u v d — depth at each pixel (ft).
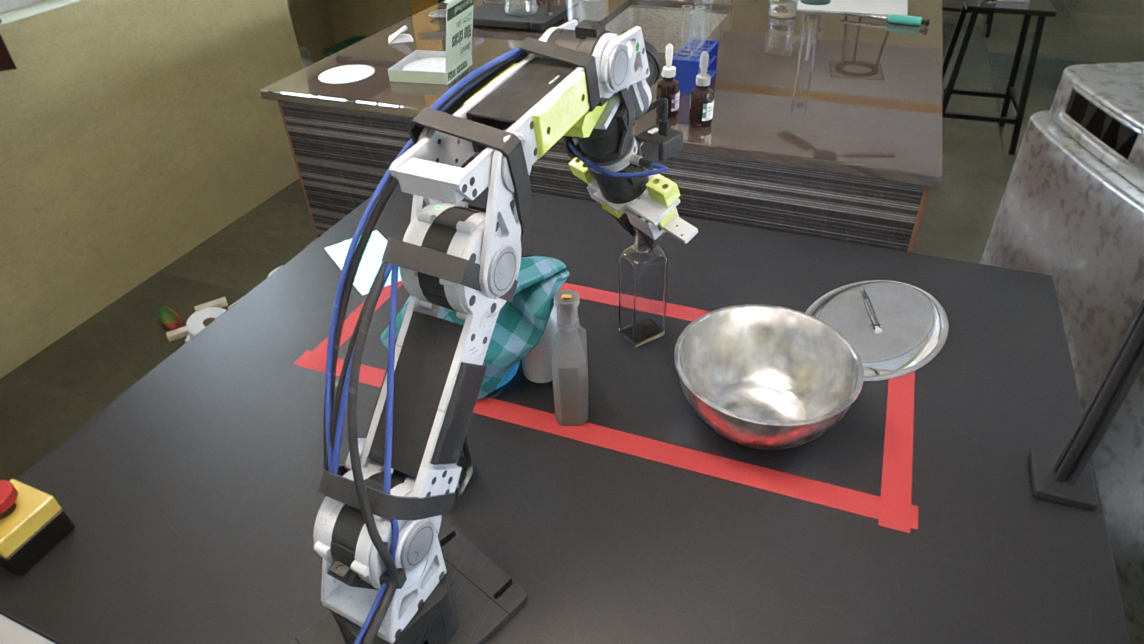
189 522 2.540
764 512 2.485
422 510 1.837
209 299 8.258
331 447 1.808
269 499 2.612
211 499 2.620
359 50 5.771
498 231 1.871
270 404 3.017
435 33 5.984
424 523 1.855
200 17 8.583
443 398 1.868
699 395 2.556
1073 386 2.909
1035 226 4.316
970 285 3.499
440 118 1.811
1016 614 2.140
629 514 2.502
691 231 2.589
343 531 1.795
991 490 2.513
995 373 2.992
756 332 3.012
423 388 1.899
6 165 6.903
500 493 2.597
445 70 4.962
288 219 9.712
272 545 2.451
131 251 8.386
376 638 1.909
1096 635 2.073
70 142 7.447
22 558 2.361
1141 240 3.487
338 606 1.949
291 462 2.752
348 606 1.948
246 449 2.815
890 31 5.655
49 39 7.026
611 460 2.702
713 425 2.604
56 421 6.722
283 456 2.779
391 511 1.764
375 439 1.932
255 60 9.500
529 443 2.786
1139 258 3.509
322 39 13.028
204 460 2.776
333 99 4.904
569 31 2.193
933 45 5.344
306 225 9.557
